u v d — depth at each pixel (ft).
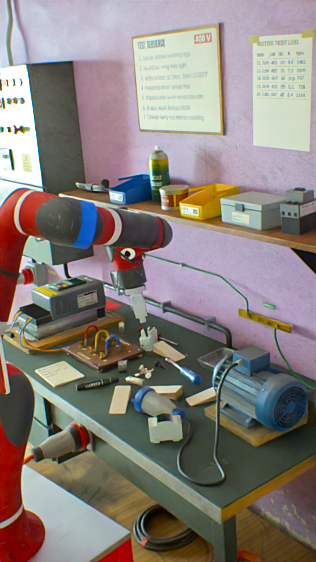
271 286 6.585
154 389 6.006
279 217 5.785
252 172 6.392
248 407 5.413
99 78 8.084
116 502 7.913
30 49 9.277
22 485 5.336
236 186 6.470
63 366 7.069
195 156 7.011
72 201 4.639
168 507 5.413
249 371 5.474
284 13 5.604
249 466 5.102
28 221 4.723
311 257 5.671
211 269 7.282
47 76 8.301
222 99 6.445
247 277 6.839
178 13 6.657
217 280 7.247
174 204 6.816
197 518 5.086
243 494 4.780
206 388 6.377
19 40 9.468
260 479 4.934
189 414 5.930
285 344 6.637
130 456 5.540
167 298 8.120
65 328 7.899
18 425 4.329
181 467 5.121
